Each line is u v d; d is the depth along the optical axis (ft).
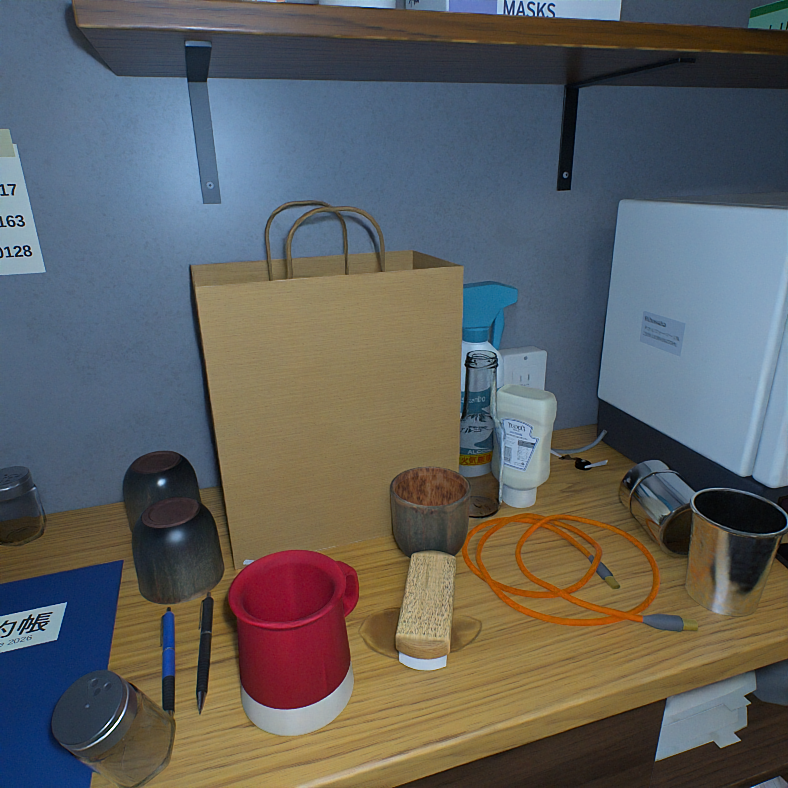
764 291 1.873
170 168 2.125
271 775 1.339
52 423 2.297
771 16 2.325
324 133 2.242
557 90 2.459
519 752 1.579
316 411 1.937
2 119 1.931
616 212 2.738
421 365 2.011
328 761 1.368
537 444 2.228
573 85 2.399
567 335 2.885
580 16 1.858
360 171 2.329
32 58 1.902
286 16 1.426
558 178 2.579
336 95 2.210
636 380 2.504
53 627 1.716
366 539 2.175
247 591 1.479
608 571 1.936
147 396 2.372
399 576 1.982
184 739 1.429
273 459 1.942
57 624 1.727
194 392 2.425
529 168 2.537
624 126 2.605
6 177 1.983
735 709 2.171
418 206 2.446
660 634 1.713
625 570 1.985
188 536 1.841
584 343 2.932
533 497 2.364
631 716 1.678
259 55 1.678
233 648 1.699
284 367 1.850
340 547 2.141
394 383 1.999
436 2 1.765
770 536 1.633
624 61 1.920
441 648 1.568
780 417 1.883
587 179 2.637
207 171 2.150
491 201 2.535
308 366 1.876
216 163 2.151
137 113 2.039
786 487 2.023
